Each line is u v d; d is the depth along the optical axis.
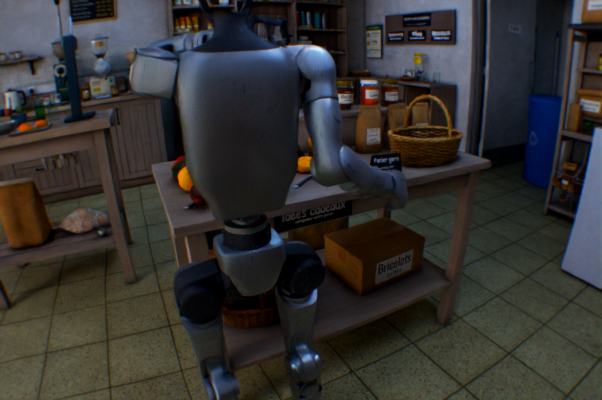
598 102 2.003
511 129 3.677
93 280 1.876
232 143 0.577
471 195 1.279
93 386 1.177
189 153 0.570
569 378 1.101
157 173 1.176
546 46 4.067
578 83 2.229
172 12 3.267
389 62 4.295
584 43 2.106
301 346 0.904
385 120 1.359
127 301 1.712
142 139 3.247
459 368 1.252
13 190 1.605
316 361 0.888
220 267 0.680
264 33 3.911
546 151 2.946
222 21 0.543
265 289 0.714
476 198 2.878
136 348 1.401
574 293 1.579
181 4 3.330
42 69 3.057
